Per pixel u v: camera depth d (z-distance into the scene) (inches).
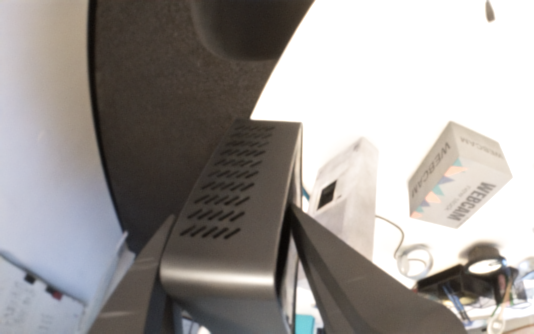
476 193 12.45
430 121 12.40
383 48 9.55
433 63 9.99
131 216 77.67
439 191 12.41
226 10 6.42
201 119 44.84
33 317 25.91
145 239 93.88
